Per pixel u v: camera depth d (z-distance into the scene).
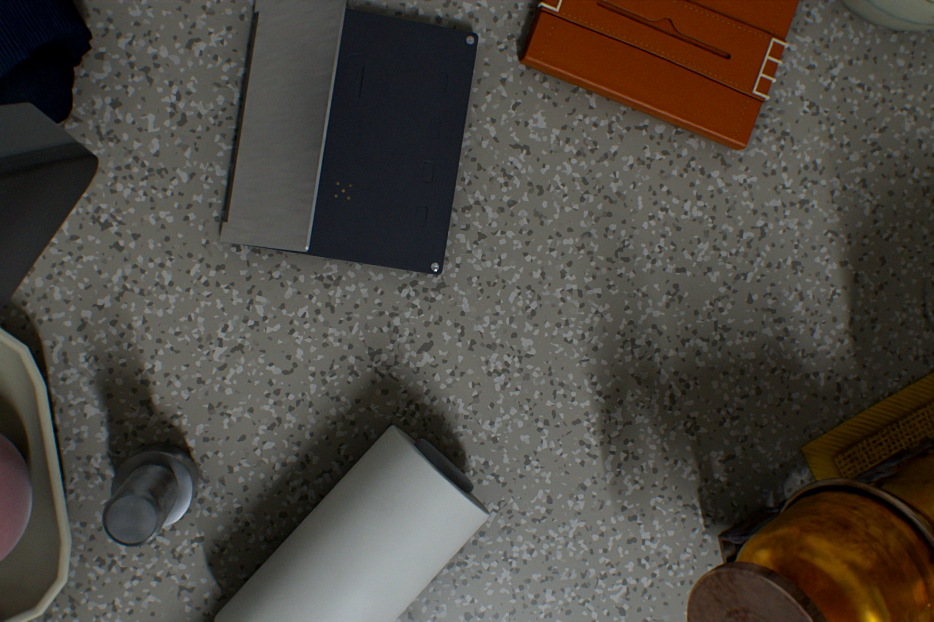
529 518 0.428
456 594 0.425
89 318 0.399
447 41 0.406
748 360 0.439
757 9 0.423
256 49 0.391
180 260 0.403
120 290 0.400
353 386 0.415
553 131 0.422
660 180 0.430
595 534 0.432
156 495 0.348
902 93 0.444
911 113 0.445
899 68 0.443
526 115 0.420
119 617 0.405
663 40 0.416
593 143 0.425
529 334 0.424
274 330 0.409
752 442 0.441
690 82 0.419
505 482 0.426
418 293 0.417
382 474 0.375
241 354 0.408
